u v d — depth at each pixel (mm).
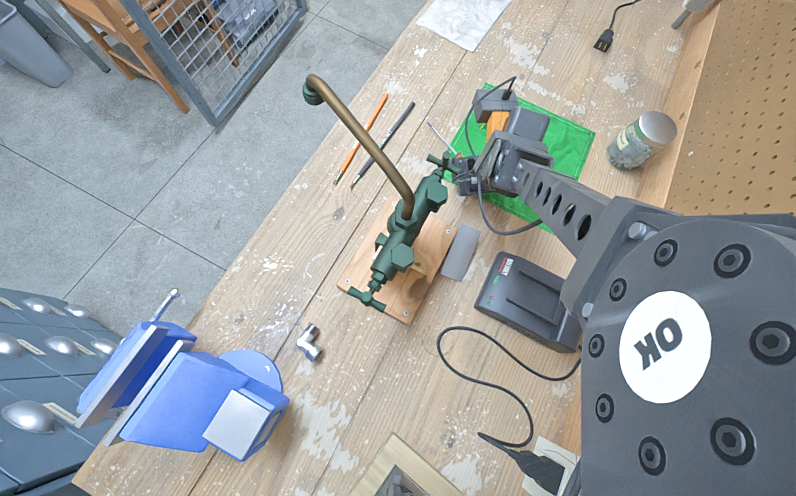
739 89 542
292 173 1648
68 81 1716
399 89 739
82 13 1317
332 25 1975
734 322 63
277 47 1891
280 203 632
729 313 64
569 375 567
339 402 532
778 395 52
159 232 1504
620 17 868
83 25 1453
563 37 829
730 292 65
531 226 355
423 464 500
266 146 1684
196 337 498
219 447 412
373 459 506
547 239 651
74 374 854
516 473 520
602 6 876
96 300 1393
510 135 459
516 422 543
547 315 558
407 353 564
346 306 580
